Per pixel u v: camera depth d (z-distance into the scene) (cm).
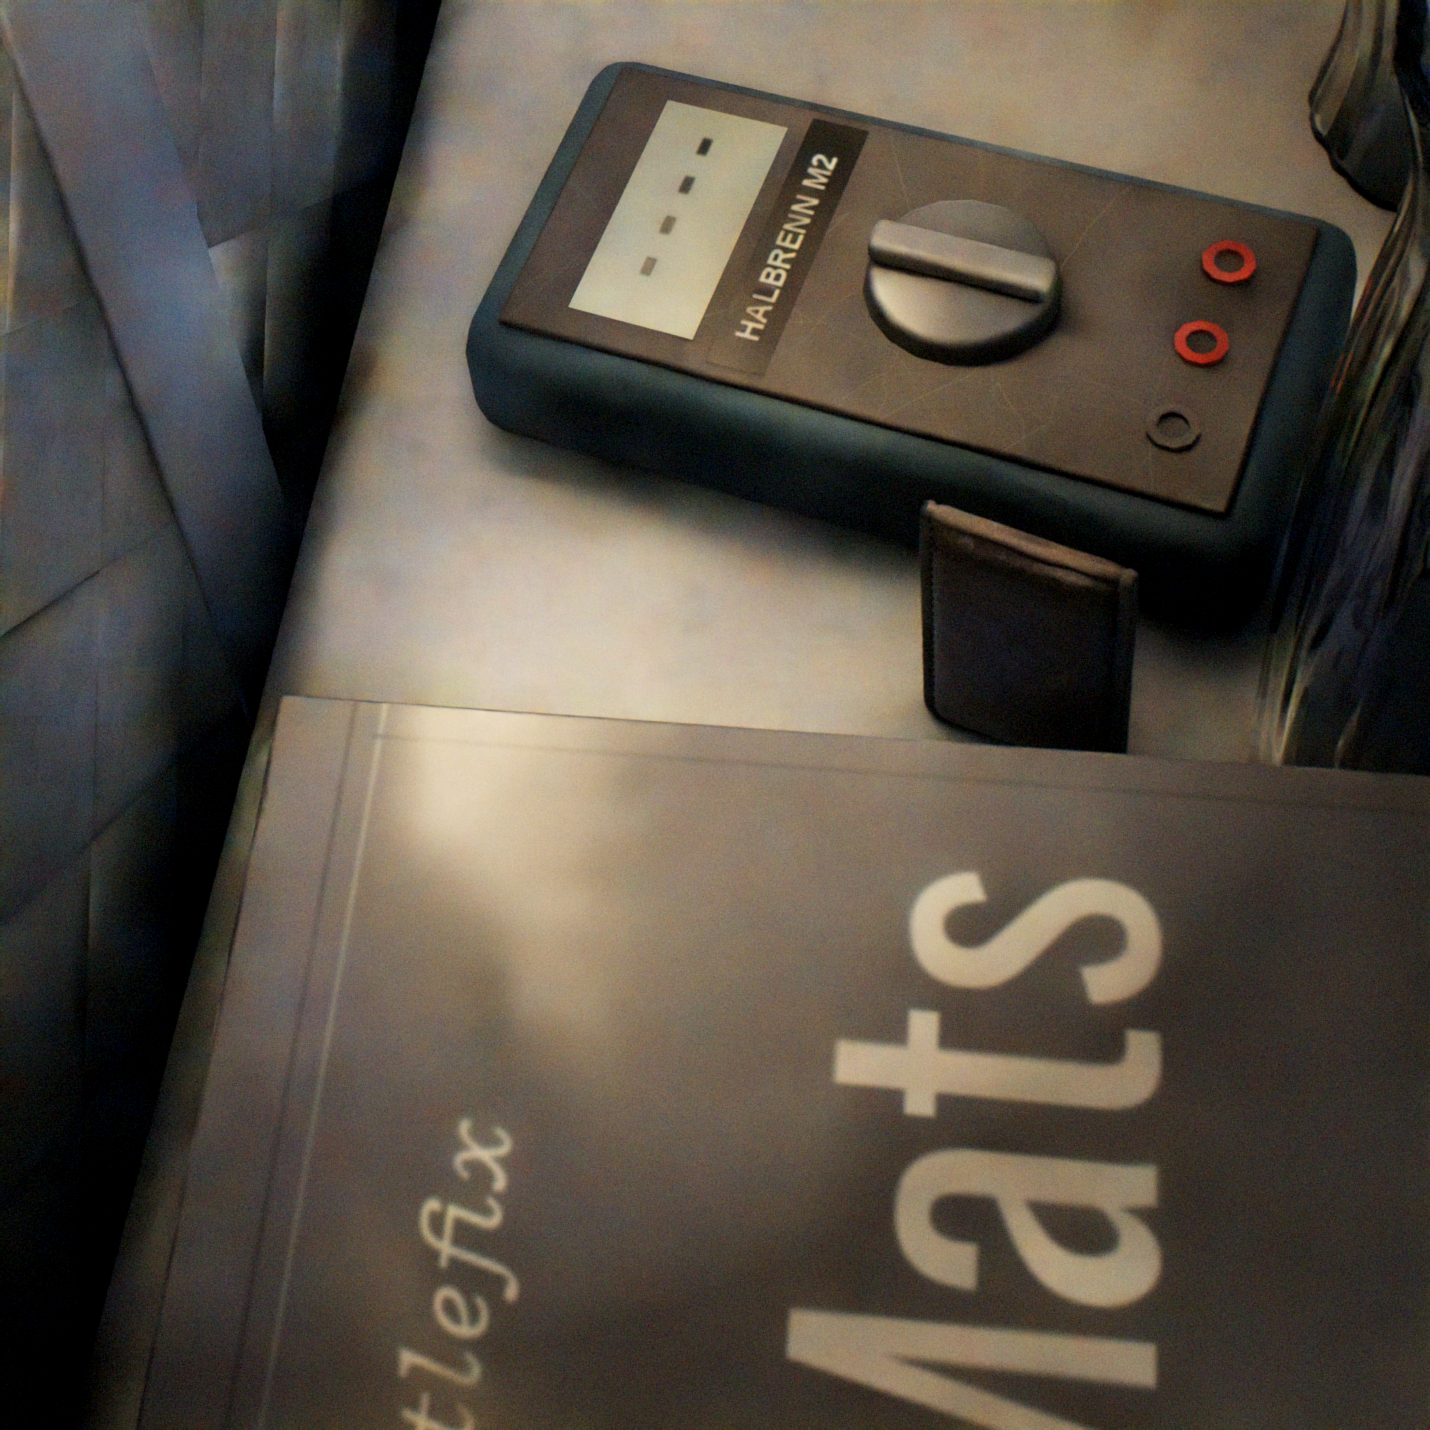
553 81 70.4
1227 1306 42.5
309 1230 45.4
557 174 64.4
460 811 49.2
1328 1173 43.4
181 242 58.6
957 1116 44.8
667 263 62.1
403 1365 43.9
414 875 48.7
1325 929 45.6
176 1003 62.4
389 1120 46.2
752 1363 43.1
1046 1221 43.6
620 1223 44.7
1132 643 53.8
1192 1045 44.9
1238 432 57.5
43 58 50.7
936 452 58.6
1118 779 47.7
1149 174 65.9
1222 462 57.1
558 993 47.0
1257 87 66.9
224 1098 46.9
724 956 46.9
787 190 62.8
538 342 61.8
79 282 53.8
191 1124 56.3
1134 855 46.8
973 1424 42.1
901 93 68.5
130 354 56.1
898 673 59.5
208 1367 44.4
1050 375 59.0
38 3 50.3
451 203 68.7
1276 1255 42.8
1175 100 67.1
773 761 48.8
